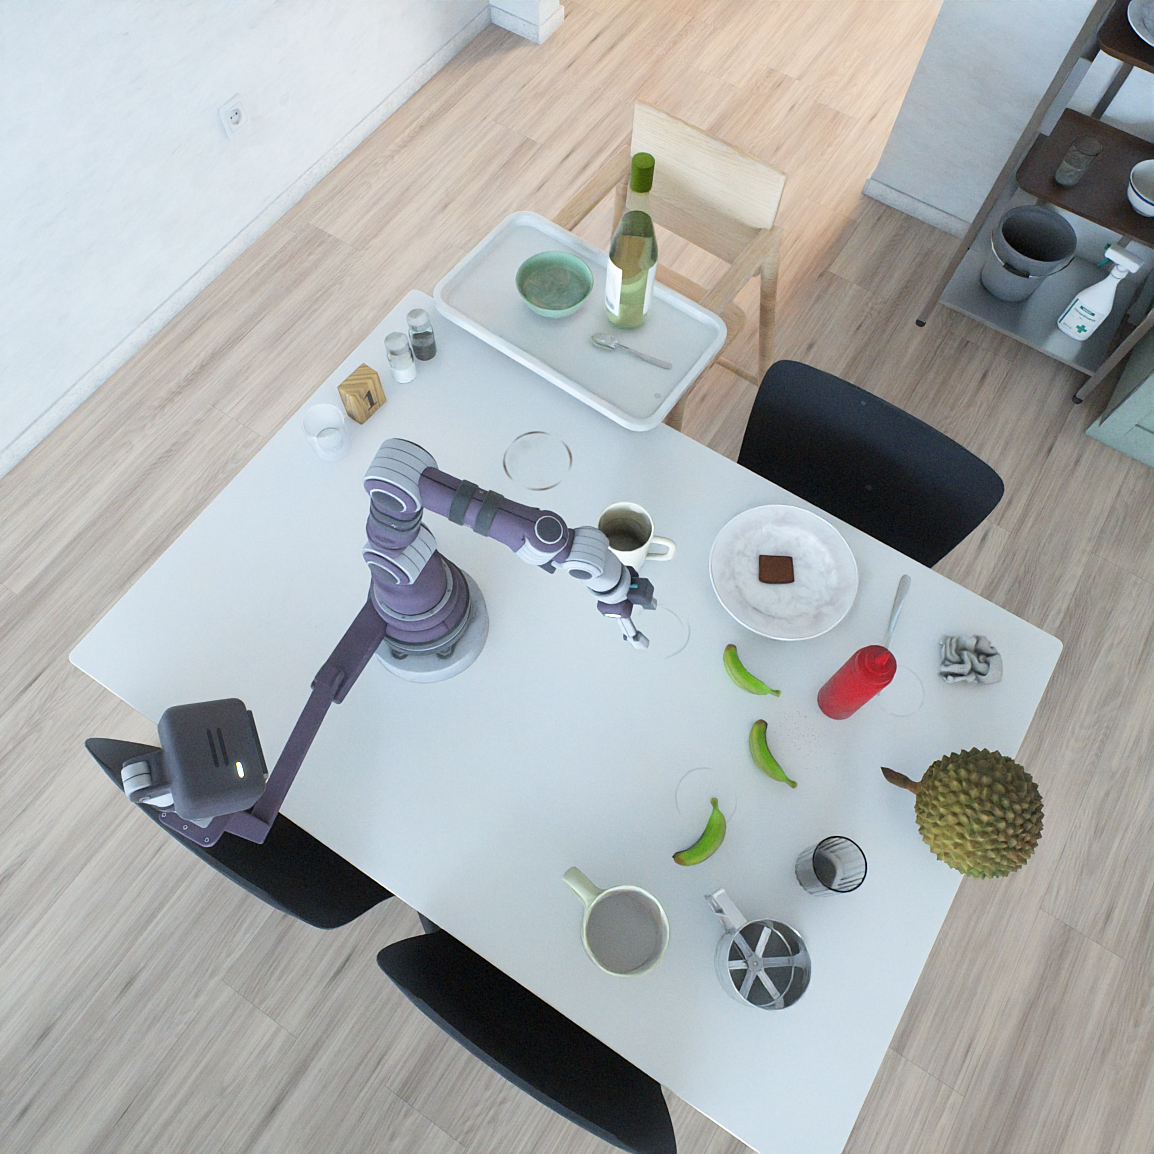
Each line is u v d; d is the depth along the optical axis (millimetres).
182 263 2304
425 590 1033
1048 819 1890
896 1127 1649
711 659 1222
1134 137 2057
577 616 1242
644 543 1263
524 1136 1625
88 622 2005
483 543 1283
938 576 1284
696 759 1164
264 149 2343
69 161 1885
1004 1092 1677
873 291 2472
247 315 2371
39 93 1755
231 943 1743
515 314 1406
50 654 1971
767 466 1542
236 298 2393
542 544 802
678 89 2784
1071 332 2267
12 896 1765
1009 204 2408
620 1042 1027
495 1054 998
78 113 1846
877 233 2561
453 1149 1613
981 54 2145
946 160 2409
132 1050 1662
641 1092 1126
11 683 1942
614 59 2832
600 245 2509
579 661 1215
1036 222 2264
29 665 1960
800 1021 1041
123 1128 1610
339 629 1223
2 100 1700
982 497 1322
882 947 1077
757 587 1262
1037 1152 1638
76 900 1766
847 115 2759
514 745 1165
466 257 1433
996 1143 1643
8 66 1677
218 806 696
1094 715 1988
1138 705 2001
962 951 1778
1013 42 2084
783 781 1142
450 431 1359
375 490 796
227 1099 1634
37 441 2182
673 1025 1036
